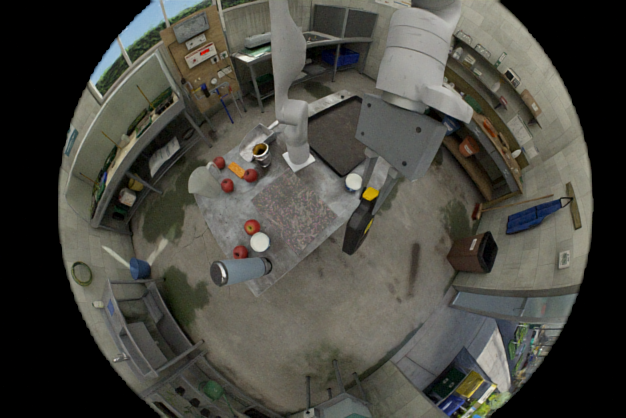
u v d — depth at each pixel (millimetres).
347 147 797
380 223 1573
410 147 150
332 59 1985
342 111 882
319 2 1043
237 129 1778
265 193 684
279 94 379
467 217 1717
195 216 1402
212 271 363
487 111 1194
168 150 1325
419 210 1661
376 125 182
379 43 1703
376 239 1520
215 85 1162
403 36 77
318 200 696
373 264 1444
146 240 1198
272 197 681
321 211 683
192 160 1592
